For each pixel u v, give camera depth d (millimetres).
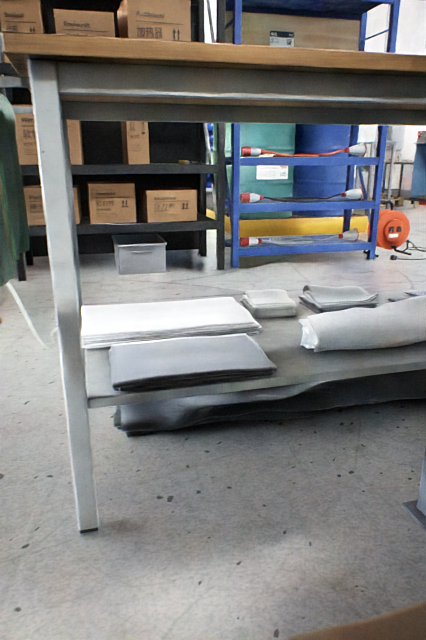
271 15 3065
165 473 1079
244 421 1293
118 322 1153
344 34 3210
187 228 2917
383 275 2911
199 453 1153
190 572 821
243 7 3014
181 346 1036
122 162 3184
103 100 1135
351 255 3517
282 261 3316
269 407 1272
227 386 908
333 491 1020
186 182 3324
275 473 1079
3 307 2295
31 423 1285
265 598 772
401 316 1057
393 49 2950
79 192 2917
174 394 886
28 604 762
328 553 859
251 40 3080
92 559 848
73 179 3141
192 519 941
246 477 1065
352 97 794
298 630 719
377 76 794
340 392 1314
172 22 2608
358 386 1316
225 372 912
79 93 698
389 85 803
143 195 2925
